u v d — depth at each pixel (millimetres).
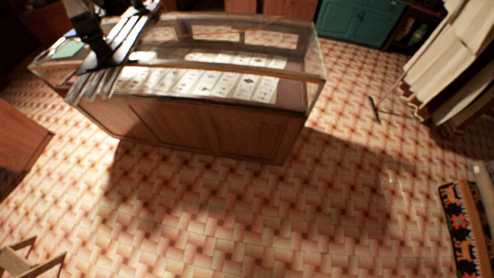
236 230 1027
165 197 1123
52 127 1440
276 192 1159
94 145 1331
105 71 502
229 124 832
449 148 1373
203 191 1154
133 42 564
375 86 1817
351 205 1108
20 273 612
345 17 1994
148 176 1199
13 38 2064
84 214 1025
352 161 1290
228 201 1122
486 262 618
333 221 1054
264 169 1248
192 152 1316
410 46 2170
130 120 946
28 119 1106
